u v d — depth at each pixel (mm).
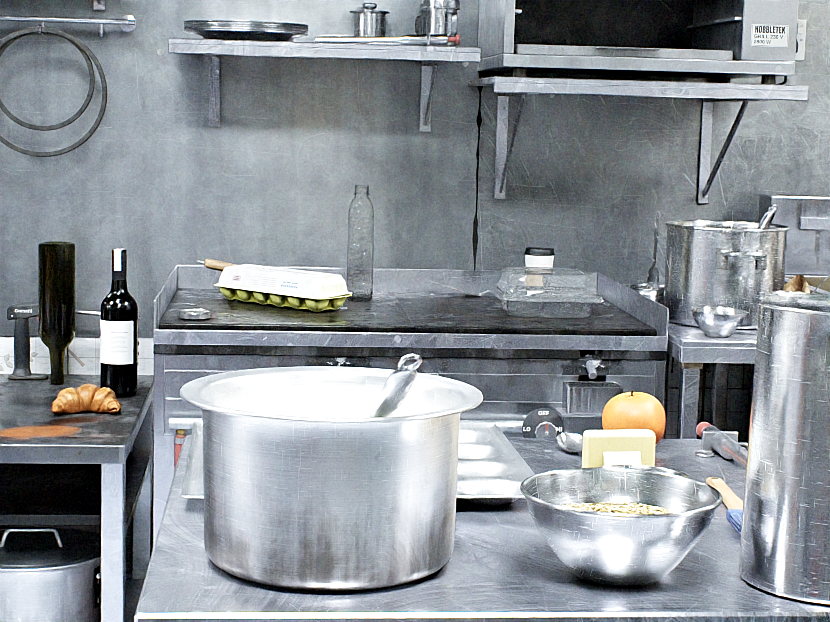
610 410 1855
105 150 3428
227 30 3157
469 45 3469
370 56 3154
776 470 1301
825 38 3536
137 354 3226
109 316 3181
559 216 3535
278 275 3094
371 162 3483
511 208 3523
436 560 1325
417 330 2889
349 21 3439
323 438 1257
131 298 3201
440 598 1281
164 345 2787
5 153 3410
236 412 1257
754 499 1328
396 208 3502
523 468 1687
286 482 1267
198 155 3447
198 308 3062
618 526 1274
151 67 3414
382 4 3440
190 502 1570
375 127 3474
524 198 3523
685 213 3560
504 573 1356
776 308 1295
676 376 3610
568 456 1828
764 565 1315
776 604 1289
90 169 3431
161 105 3426
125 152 3433
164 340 2786
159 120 3430
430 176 3499
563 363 2860
